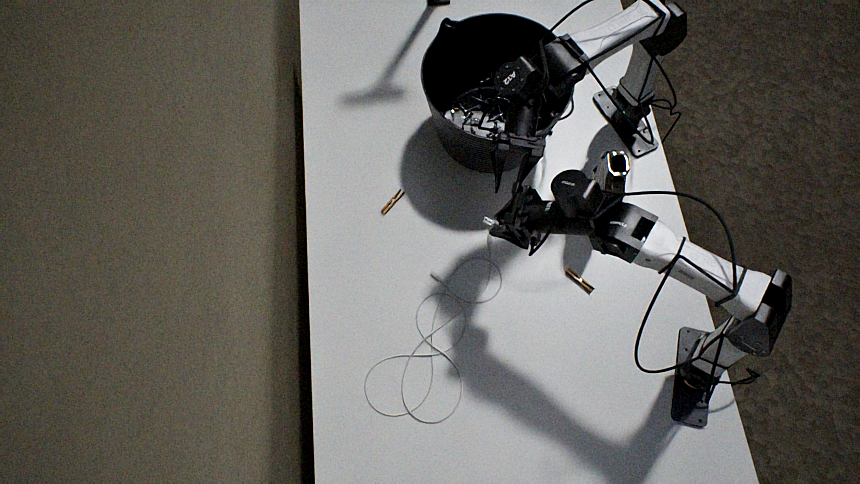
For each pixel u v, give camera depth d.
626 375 1.305
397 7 1.693
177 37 0.902
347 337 1.346
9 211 0.497
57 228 0.562
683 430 1.261
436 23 1.670
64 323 0.561
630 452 1.246
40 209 0.538
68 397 0.558
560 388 1.297
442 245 1.424
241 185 1.178
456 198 1.469
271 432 1.253
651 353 1.322
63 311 0.561
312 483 1.626
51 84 0.570
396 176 1.494
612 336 1.337
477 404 1.287
